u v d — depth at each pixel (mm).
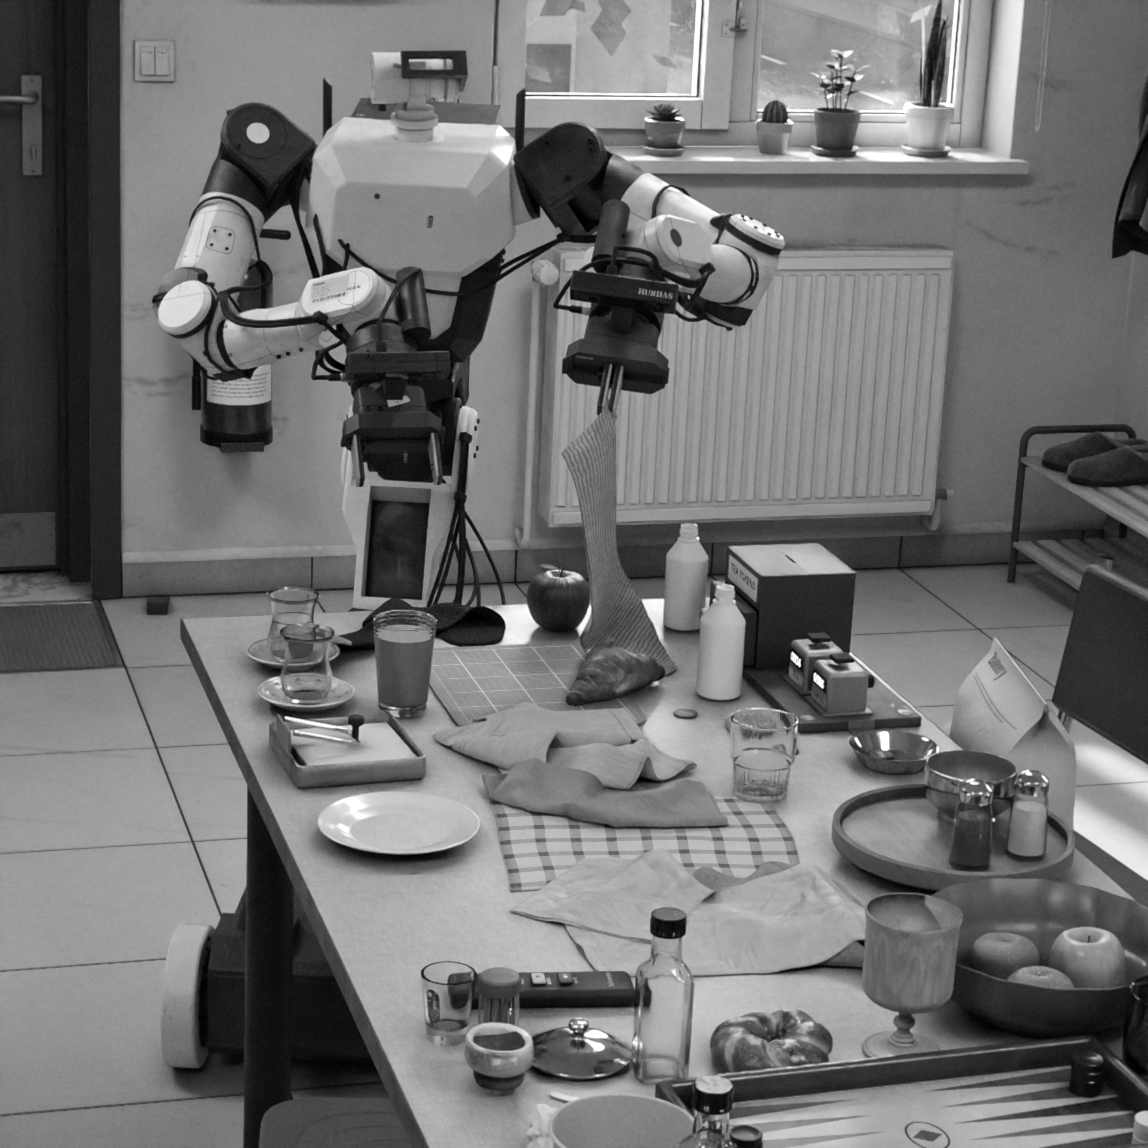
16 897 4476
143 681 5501
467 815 2862
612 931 2628
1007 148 6292
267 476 6028
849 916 2600
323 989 3835
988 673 3492
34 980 4188
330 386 6008
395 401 3429
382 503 3847
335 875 2738
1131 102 6323
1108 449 6254
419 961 2556
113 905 4463
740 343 6096
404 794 2908
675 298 3237
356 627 3491
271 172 3701
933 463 6309
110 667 5572
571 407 6035
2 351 5990
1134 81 6310
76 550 6084
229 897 4514
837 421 6209
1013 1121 2292
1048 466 6236
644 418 6088
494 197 3683
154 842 4720
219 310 3609
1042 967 2484
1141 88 6320
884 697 3287
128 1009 4109
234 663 3337
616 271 3264
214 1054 3983
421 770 2991
